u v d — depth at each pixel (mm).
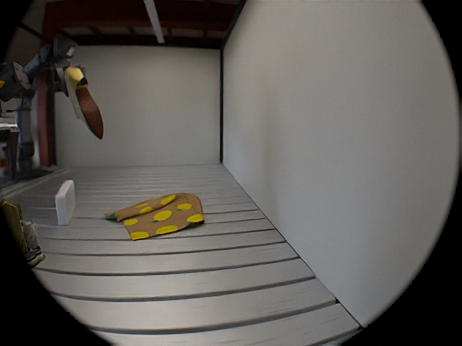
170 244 441
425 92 169
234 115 993
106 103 1210
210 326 245
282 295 297
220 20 2098
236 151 955
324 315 251
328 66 316
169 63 1263
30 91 793
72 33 3176
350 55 267
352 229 263
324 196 328
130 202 677
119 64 1210
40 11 1776
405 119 192
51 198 663
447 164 147
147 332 230
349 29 265
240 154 880
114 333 223
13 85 338
